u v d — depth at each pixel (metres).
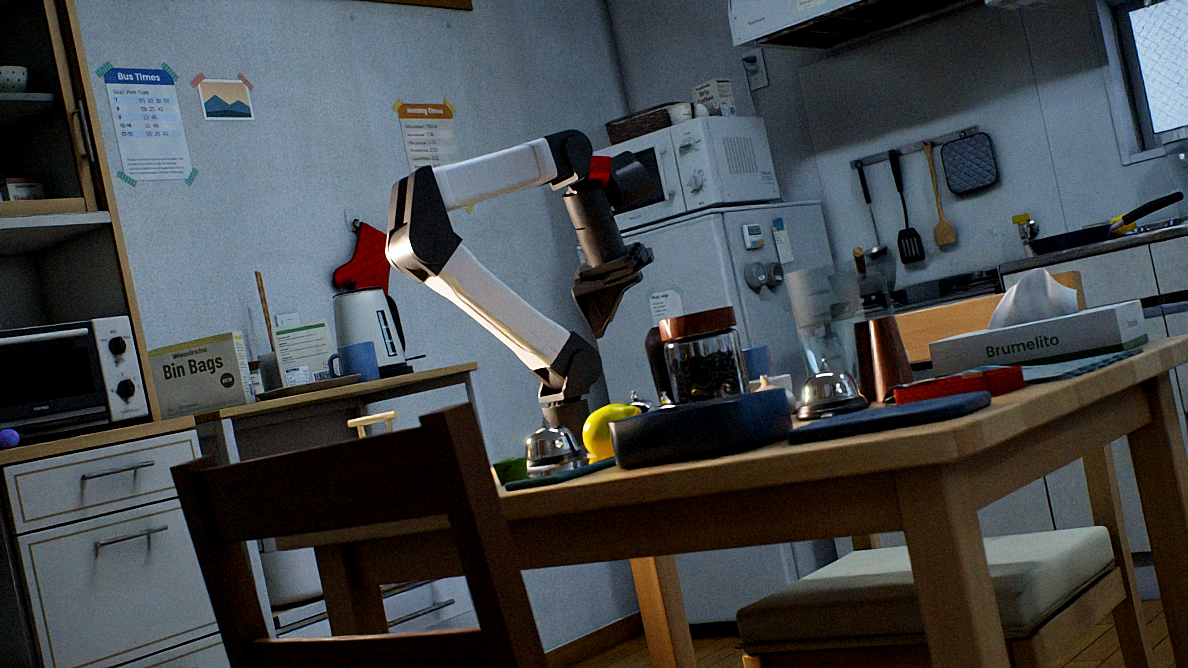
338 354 3.249
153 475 2.682
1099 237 3.473
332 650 1.323
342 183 3.730
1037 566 1.803
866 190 4.247
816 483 1.314
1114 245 3.345
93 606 2.546
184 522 2.716
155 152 3.302
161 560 2.665
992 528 3.620
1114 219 3.554
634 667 3.897
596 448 1.662
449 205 1.874
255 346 3.431
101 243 2.857
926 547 1.238
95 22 3.238
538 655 1.193
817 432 1.314
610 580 4.291
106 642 2.554
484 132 4.189
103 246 2.854
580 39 4.619
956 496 1.231
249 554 2.806
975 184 4.039
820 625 1.860
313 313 3.584
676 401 1.724
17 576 2.469
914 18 3.987
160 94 3.339
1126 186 3.817
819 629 1.862
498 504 1.186
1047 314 1.746
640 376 4.086
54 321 2.992
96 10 3.246
